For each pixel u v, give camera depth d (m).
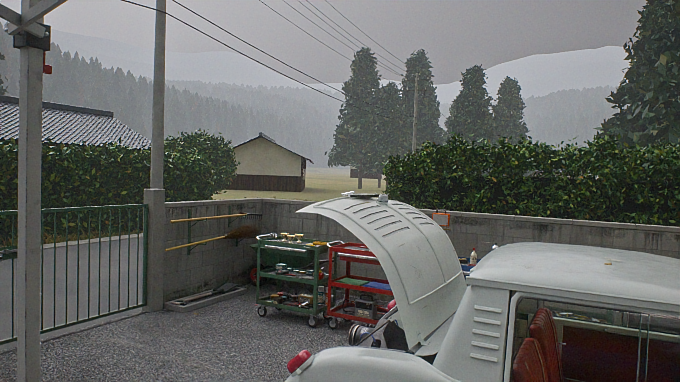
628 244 5.025
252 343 4.592
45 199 10.402
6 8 0.867
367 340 2.616
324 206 2.439
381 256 2.164
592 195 6.385
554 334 2.724
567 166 6.555
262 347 4.499
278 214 7.036
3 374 3.693
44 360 4.001
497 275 1.927
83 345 4.377
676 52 17.541
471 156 7.423
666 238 4.868
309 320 5.126
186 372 3.895
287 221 6.967
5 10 0.865
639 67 22.787
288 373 3.946
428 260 2.462
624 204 6.339
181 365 4.021
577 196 6.406
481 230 5.717
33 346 0.973
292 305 5.364
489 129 42.340
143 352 4.266
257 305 5.872
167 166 13.685
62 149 11.886
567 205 6.655
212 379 3.781
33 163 0.957
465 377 1.905
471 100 41.861
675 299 1.649
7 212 4.093
